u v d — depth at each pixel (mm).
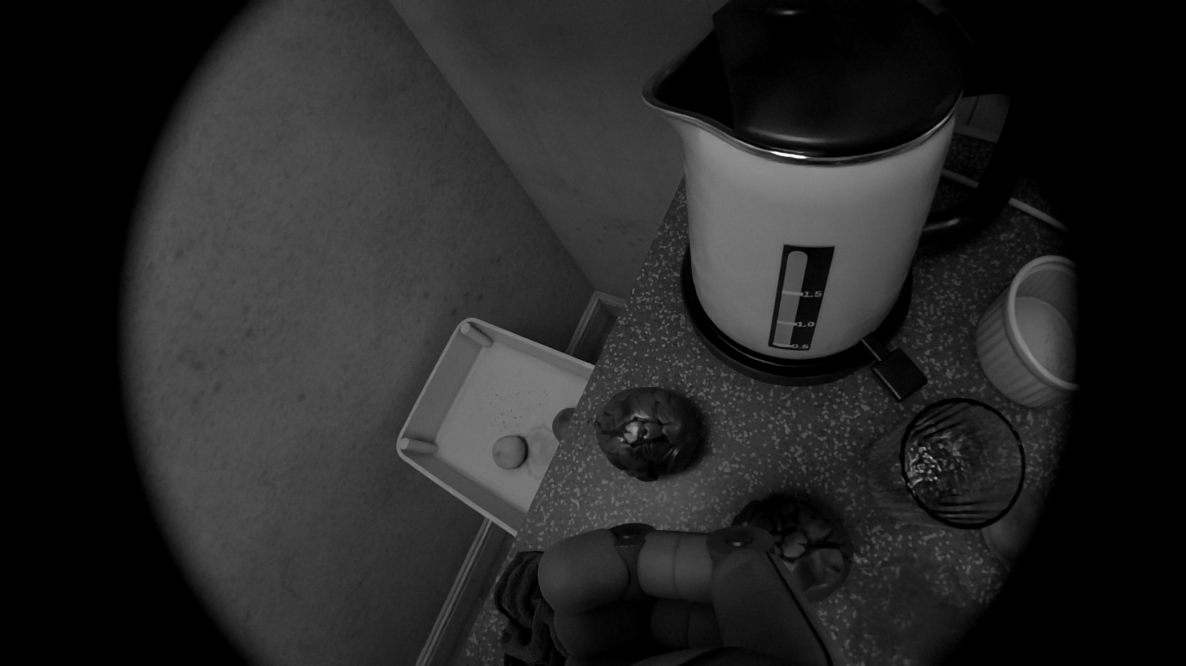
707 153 188
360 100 550
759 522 242
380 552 845
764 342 289
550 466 362
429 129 663
